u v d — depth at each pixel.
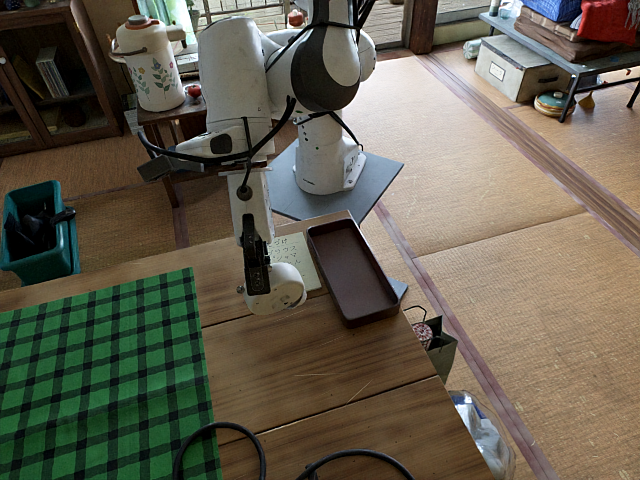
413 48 3.123
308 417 0.630
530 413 1.311
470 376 1.401
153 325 0.743
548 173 2.114
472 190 2.047
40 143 2.354
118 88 2.670
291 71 0.553
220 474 0.575
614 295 1.602
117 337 0.729
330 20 0.546
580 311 1.559
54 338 0.731
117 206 2.056
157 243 1.874
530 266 1.712
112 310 0.768
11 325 0.754
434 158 2.236
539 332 1.504
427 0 2.869
